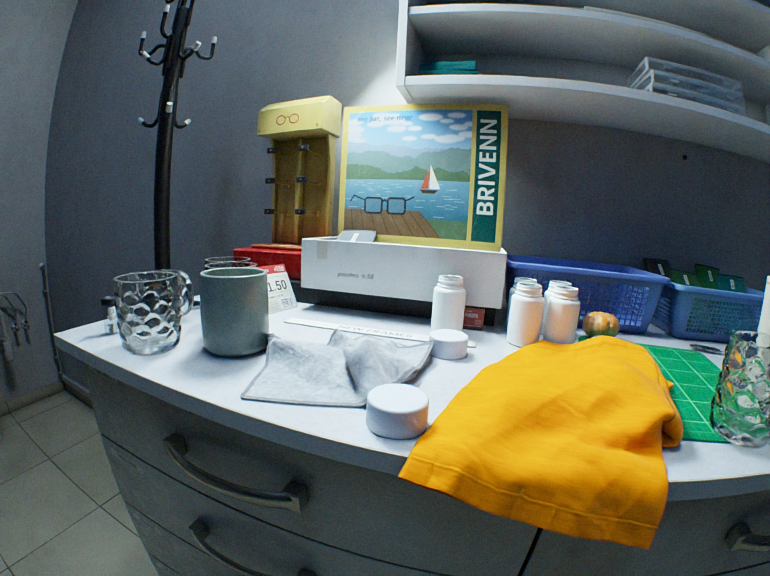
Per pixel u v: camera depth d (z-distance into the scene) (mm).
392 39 764
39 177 1308
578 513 183
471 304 529
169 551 425
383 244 554
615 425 227
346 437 249
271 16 842
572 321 445
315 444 250
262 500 275
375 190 697
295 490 283
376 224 708
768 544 138
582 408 250
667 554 202
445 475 211
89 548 680
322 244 585
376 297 618
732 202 584
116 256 1184
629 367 301
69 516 765
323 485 287
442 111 632
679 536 197
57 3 1024
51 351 1481
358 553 293
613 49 553
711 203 606
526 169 733
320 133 707
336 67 817
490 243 649
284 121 685
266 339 405
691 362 385
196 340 421
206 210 1004
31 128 1183
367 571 295
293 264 674
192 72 950
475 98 626
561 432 240
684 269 653
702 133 525
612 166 673
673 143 615
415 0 608
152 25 981
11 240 1198
